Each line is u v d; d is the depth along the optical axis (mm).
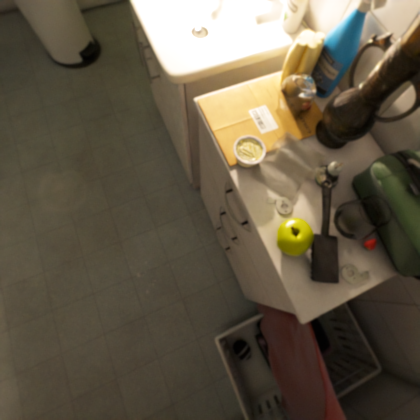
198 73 669
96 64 1719
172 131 1237
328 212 541
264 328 1063
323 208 548
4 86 1621
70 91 1637
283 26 725
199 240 1371
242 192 593
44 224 1352
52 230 1344
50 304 1228
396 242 516
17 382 1119
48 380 1128
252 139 598
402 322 824
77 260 1302
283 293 590
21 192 1401
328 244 533
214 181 871
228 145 626
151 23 711
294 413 852
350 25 530
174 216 1406
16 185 1413
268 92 687
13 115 1556
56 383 1126
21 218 1355
